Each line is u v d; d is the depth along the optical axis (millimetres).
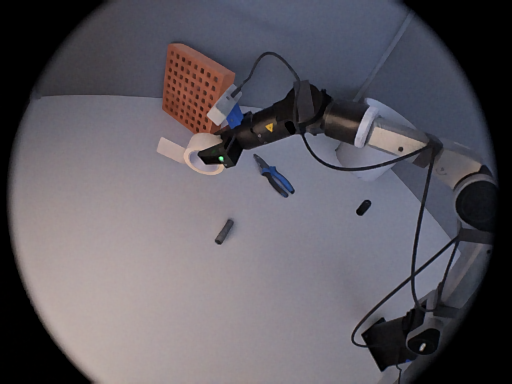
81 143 497
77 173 442
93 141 514
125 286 343
